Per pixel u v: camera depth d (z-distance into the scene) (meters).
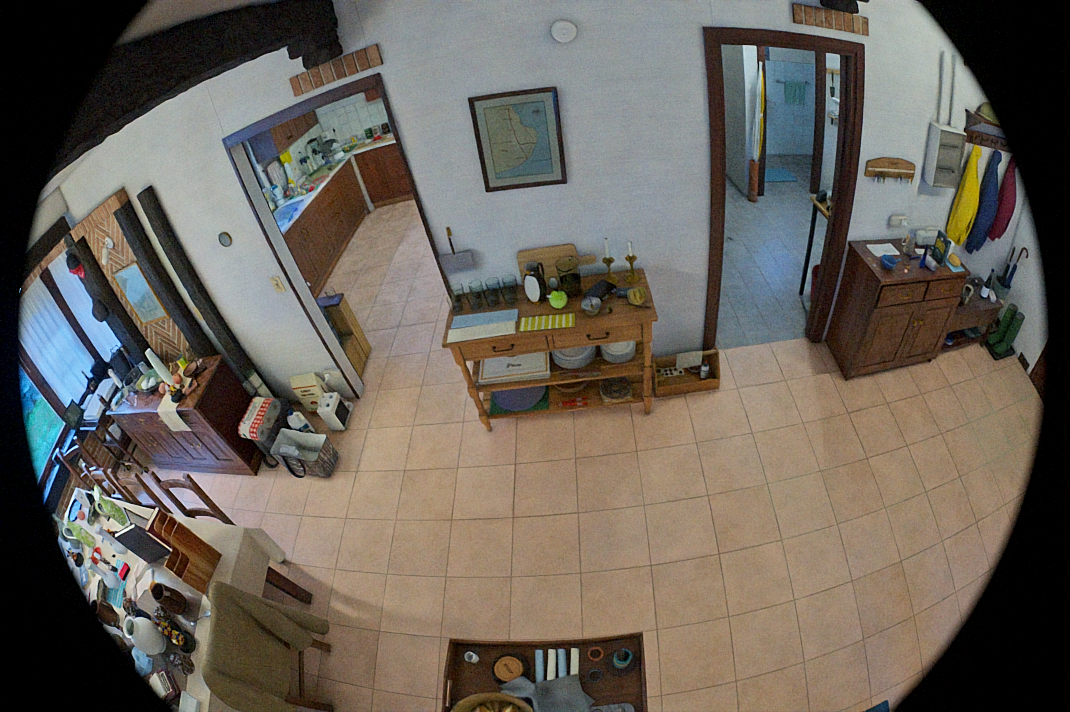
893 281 2.011
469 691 1.204
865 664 1.334
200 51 0.797
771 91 4.631
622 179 2.183
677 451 2.554
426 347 3.616
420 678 1.806
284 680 1.413
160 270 2.423
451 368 3.394
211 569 1.544
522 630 1.958
